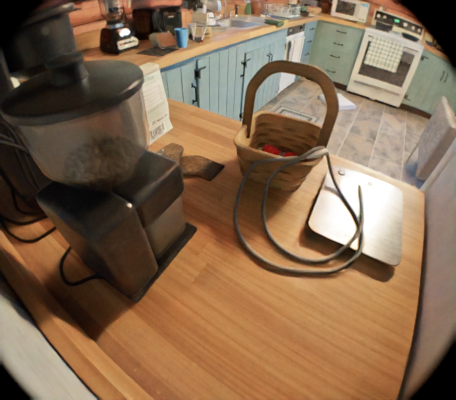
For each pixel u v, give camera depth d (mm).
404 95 2854
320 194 468
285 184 477
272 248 402
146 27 1369
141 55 1192
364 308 331
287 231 427
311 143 538
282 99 2982
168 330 310
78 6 1173
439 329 259
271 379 272
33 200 423
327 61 3154
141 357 285
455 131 1205
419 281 358
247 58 1854
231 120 702
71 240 273
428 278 355
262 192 495
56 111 147
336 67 3136
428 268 370
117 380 198
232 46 1648
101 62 218
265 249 400
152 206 266
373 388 258
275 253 395
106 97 161
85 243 229
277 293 348
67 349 202
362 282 360
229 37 1515
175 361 284
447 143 1272
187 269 372
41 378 128
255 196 486
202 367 280
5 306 183
